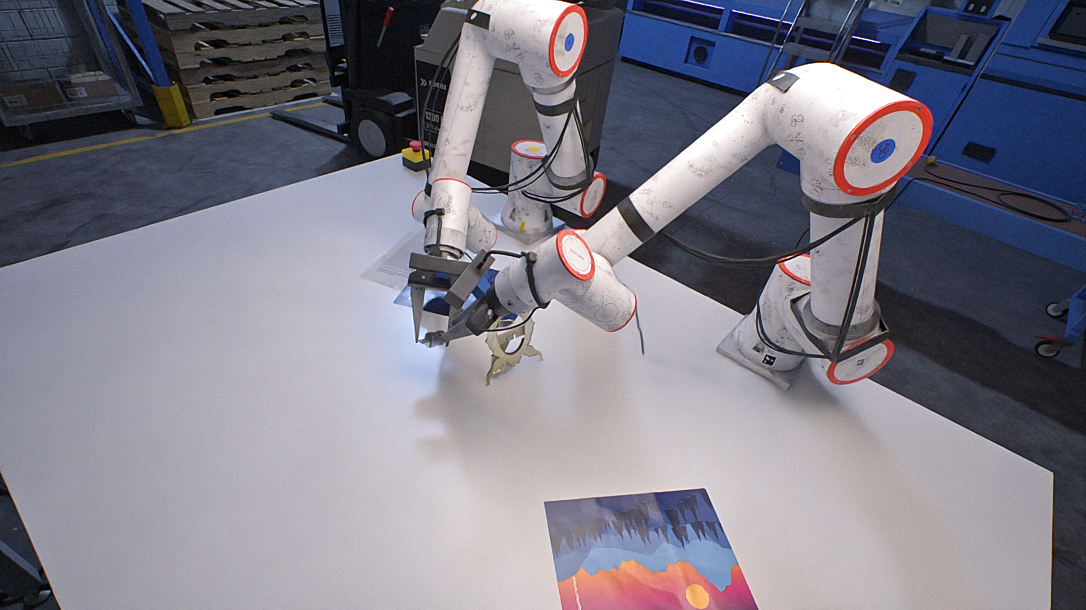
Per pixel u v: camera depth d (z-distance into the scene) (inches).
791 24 226.30
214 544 27.61
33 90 135.44
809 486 34.34
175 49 146.79
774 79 28.01
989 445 38.84
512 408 36.95
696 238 132.94
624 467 34.03
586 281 28.70
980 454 38.05
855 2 180.30
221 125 157.85
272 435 33.20
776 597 28.45
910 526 32.76
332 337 40.68
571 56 36.36
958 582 30.19
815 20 200.65
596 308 29.83
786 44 206.32
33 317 39.10
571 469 33.49
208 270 45.62
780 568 29.75
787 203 155.49
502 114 116.61
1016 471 37.14
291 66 179.50
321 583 26.65
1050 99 155.60
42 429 31.87
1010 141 165.53
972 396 96.53
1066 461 86.30
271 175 136.12
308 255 48.89
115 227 110.74
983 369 103.11
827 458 36.32
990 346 109.38
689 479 33.81
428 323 43.12
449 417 35.76
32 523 27.50
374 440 33.69
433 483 31.72
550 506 31.29
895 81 181.94
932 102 178.24
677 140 188.69
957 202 89.87
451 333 33.86
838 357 33.22
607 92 133.83
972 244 146.55
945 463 37.05
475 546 28.95
